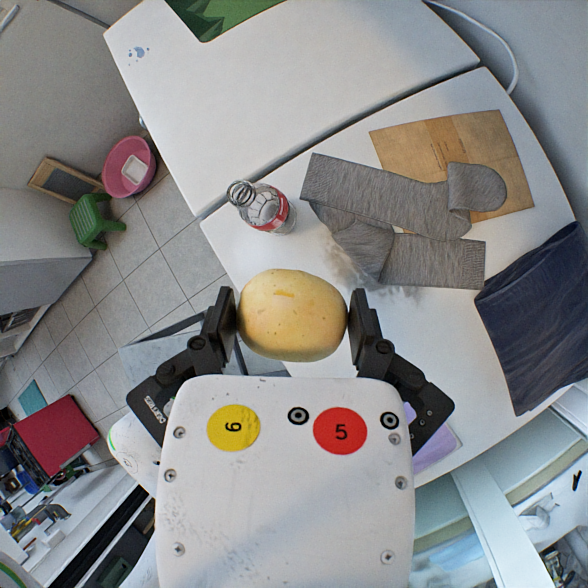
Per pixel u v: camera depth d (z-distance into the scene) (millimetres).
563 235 332
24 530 699
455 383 395
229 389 114
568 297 298
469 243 364
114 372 1492
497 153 337
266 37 361
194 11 365
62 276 1235
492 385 386
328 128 376
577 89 219
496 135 332
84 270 1435
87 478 1585
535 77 286
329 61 356
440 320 387
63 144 953
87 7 444
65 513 966
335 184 379
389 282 388
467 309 379
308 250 401
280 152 388
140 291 1389
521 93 346
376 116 361
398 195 368
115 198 1347
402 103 352
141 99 404
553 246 319
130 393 125
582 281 288
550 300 308
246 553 63
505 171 339
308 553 63
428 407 121
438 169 356
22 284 982
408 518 73
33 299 1175
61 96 716
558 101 274
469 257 367
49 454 1143
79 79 709
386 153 364
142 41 387
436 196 360
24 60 447
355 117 375
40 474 1045
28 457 1087
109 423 1568
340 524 71
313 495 79
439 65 330
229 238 414
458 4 302
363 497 79
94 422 1596
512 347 320
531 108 348
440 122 345
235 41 368
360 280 396
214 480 83
